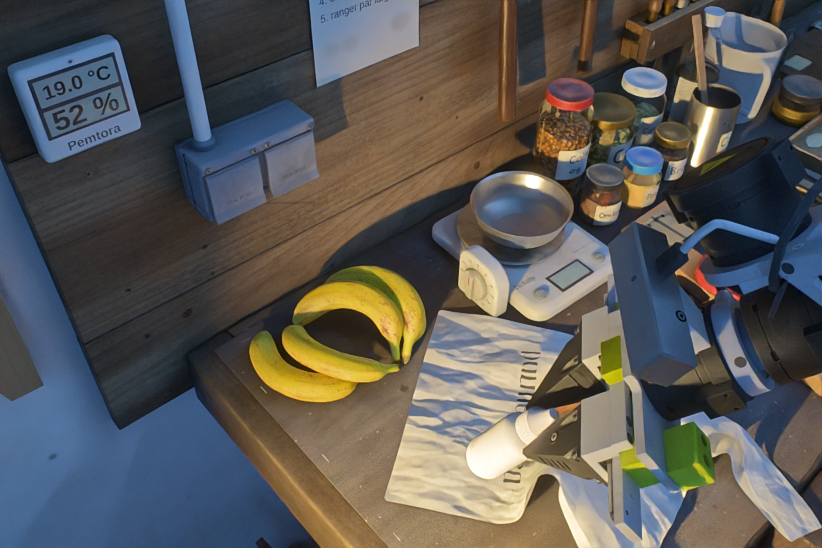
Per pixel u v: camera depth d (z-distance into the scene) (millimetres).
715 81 1251
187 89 741
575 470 497
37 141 678
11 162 696
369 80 934
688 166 1253
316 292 967
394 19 904
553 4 1093
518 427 542
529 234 1073
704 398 451
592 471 478
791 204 418
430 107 1035
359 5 858
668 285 430
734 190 411
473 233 1077
